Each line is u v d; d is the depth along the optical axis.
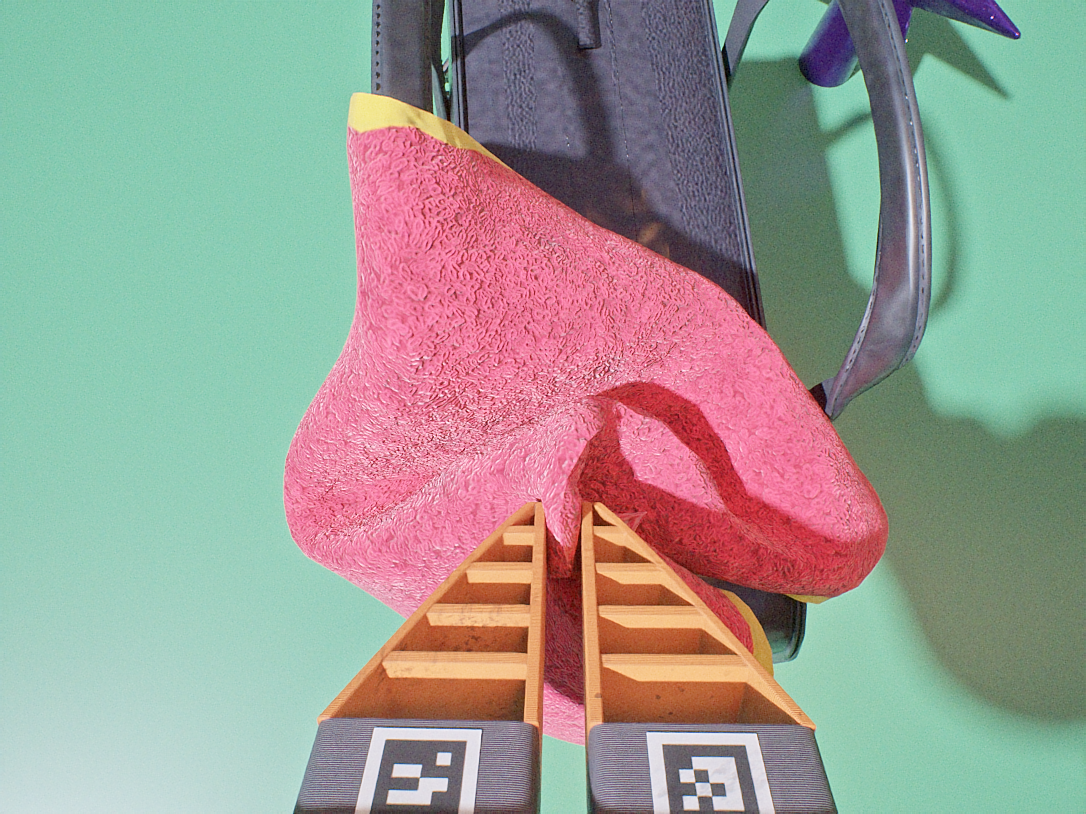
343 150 0.514
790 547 0.213
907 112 0.186
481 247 0.188
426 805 0.121
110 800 0.411
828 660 0.431
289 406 0.468
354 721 0.135
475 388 0.201
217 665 0.429
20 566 0.443
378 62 0.193
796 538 0.216
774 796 0.121
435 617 0.159
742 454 0.226
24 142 0.515
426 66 0.198
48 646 0.431
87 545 0.446
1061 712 0.423
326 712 0.136
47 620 0.435
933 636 0.434
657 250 0.284
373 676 0.145
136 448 0.461
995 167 0.512
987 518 0.451
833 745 0.419
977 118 0.522
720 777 0.124
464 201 0.186
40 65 0.531
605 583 0.170
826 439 0.221
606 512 0.187
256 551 0.445
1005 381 0.473
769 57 0.534
